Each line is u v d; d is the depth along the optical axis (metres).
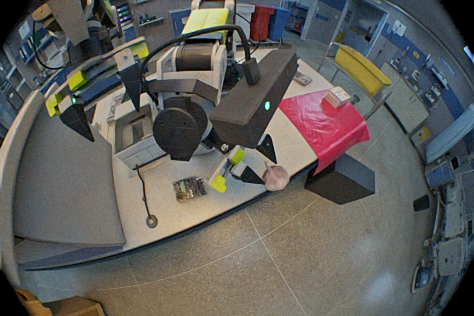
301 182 1.181
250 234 0.980
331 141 0.475
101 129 0.453
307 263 0.870
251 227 1.004
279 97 0.108
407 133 1.804
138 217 0.328
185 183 0.354
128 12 0.978
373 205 1.081
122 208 0.332
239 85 0.101
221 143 0.220
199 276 0.811
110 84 1.566
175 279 0.778
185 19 1.455
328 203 1.099
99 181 0.287
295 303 0.706
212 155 0.426
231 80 0.524
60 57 0.627
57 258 0.143
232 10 0.174
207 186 0.384
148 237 0.308
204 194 0.363
